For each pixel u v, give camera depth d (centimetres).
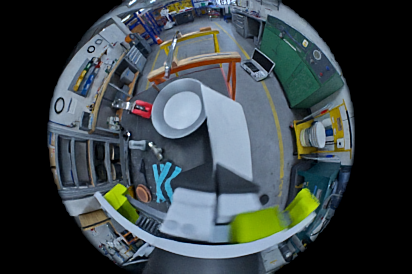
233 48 130.5
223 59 49.1
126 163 22.7
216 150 11.6
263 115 104.6
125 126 27.9
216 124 13.4
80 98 44.8
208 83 22.4
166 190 16.8
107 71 76.3
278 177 87.4
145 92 27.6
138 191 20.6
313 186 33.4
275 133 97.6
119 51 106.1
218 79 22.0
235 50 128.6
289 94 82.6
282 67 73.0
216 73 22.4
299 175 73.4
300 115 87.4
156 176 21.7
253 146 103.0
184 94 21.9
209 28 54.0
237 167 15.4
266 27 42.5
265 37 63.9
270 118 101.7
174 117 21.5
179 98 22.1
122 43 98.8
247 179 5.5
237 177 5.9
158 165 22.0
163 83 26.1
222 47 136.2
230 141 15.1
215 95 17.6
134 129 26.2
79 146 50.9
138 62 153.7
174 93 22.1
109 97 127.5
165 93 21.3
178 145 21.7
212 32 60.3
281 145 93.1
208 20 191.2
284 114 96.4
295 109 91.2
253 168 99.0
